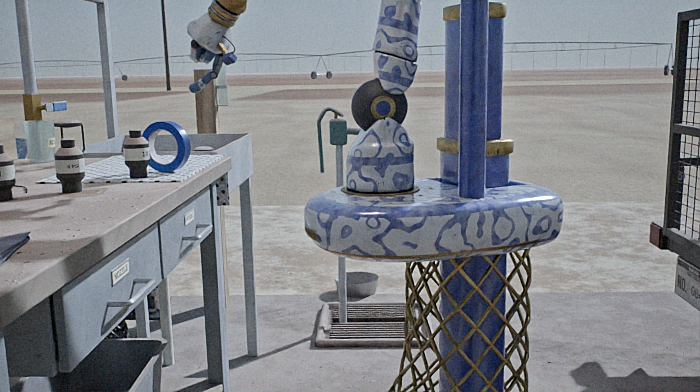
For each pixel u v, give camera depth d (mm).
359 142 1376
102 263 1135
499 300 1506
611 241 4584
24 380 1699
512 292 1463
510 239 1331
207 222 1850
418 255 1274
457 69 1449
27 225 1087
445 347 1592
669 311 3253
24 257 895
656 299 3423
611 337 2952
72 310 1021
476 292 1487
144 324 2800
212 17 1364
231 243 4707
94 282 1102
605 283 3697
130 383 1960
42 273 837
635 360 2717
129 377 1958
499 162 1446
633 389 2474
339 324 3093
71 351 1015
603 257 4202
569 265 4045
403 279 3829
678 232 2730
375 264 4136
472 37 1265
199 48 1385
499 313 1452
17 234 976
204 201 1821
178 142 1587
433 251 1274
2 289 761
